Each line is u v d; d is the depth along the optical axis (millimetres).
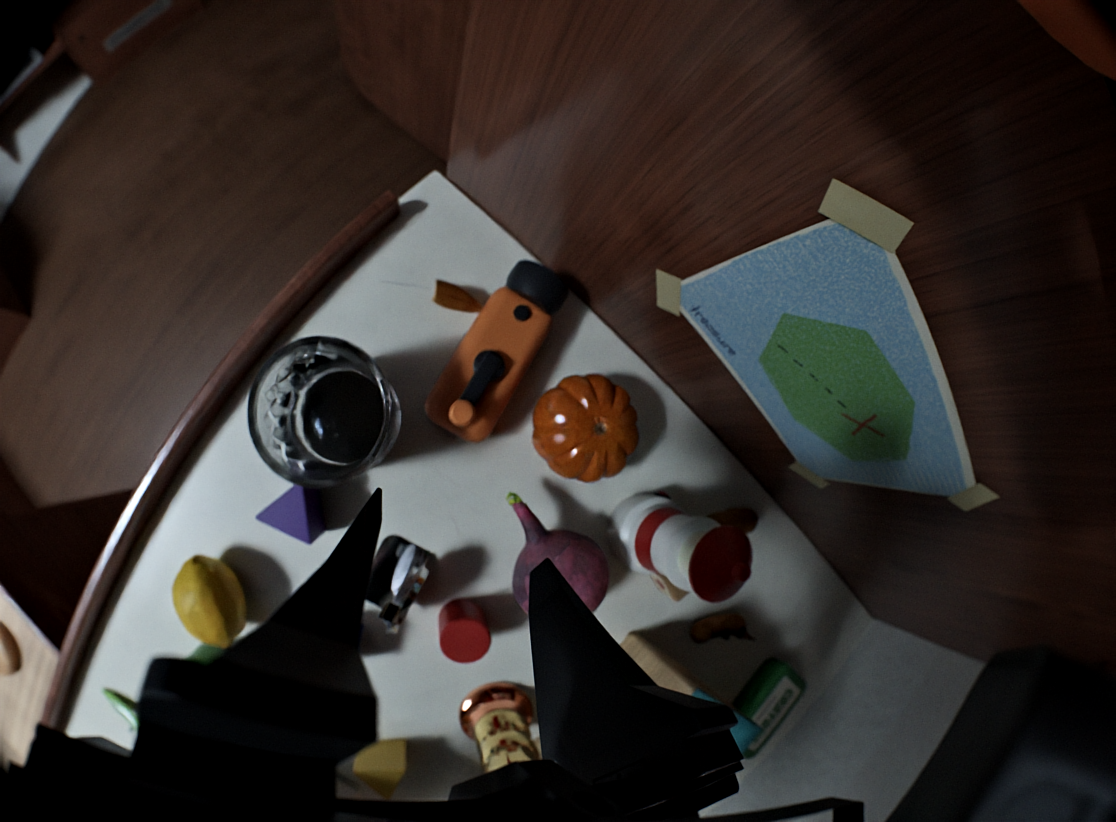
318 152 866
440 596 295
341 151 890
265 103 793
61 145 516
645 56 128
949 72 67
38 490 558
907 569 325
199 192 745
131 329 691
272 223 833
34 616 225
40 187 503
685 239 210
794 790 369
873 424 219
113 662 186
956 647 374
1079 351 91
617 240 247
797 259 170
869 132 102
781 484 376
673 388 367
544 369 327
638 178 192
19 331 513
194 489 229
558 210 256
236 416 243
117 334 673
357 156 907
